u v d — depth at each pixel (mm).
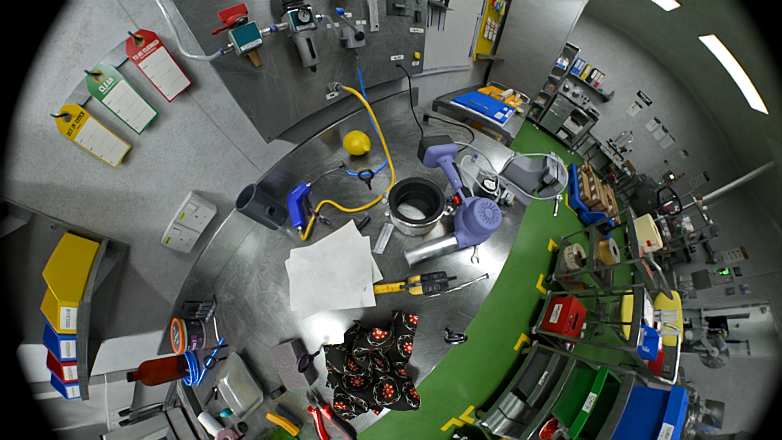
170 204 112
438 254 249
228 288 245
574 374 325
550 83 1564
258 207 240
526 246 1199
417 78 515
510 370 761
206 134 134
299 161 345
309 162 375
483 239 260
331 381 189
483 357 838
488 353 849
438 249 247
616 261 505
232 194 264
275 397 136
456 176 281
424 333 239
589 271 590
